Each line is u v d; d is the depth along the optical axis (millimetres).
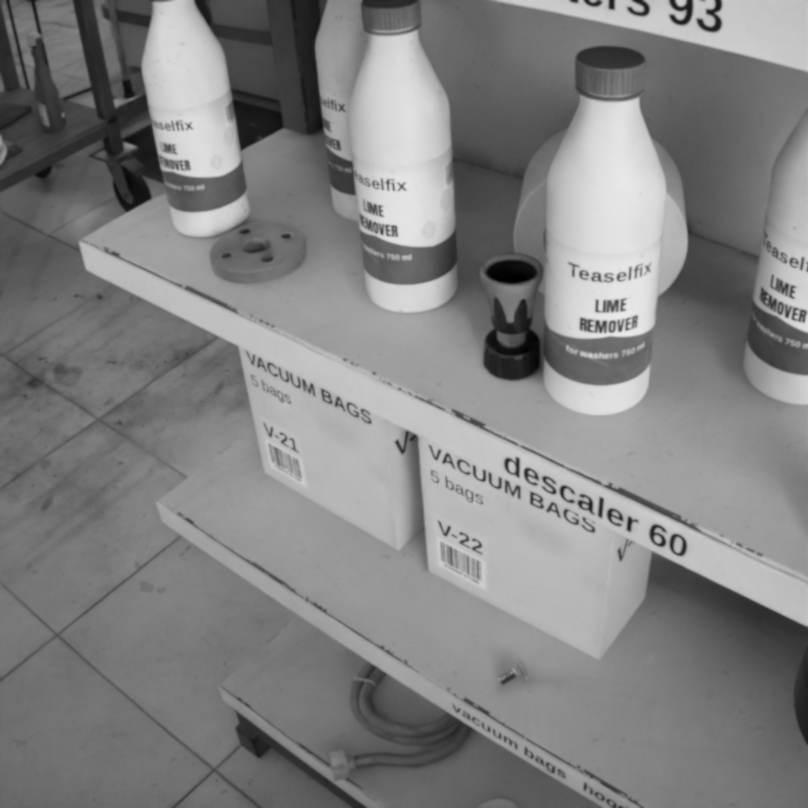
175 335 2296
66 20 4395
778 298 621
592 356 635
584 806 1176
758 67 719
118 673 1573
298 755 1293
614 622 913
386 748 1264
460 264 825
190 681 1555
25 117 2664
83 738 1477
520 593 940
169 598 1692
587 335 627
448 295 777
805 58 388
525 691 901
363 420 957
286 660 1384
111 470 1954
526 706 888
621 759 837
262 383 1045
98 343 2296
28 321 2396
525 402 685
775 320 631
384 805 1200
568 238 593
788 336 629
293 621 1437
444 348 738
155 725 1493
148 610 1673
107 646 1617
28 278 2557
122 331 2326
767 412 659
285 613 1653
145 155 3069
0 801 1389
